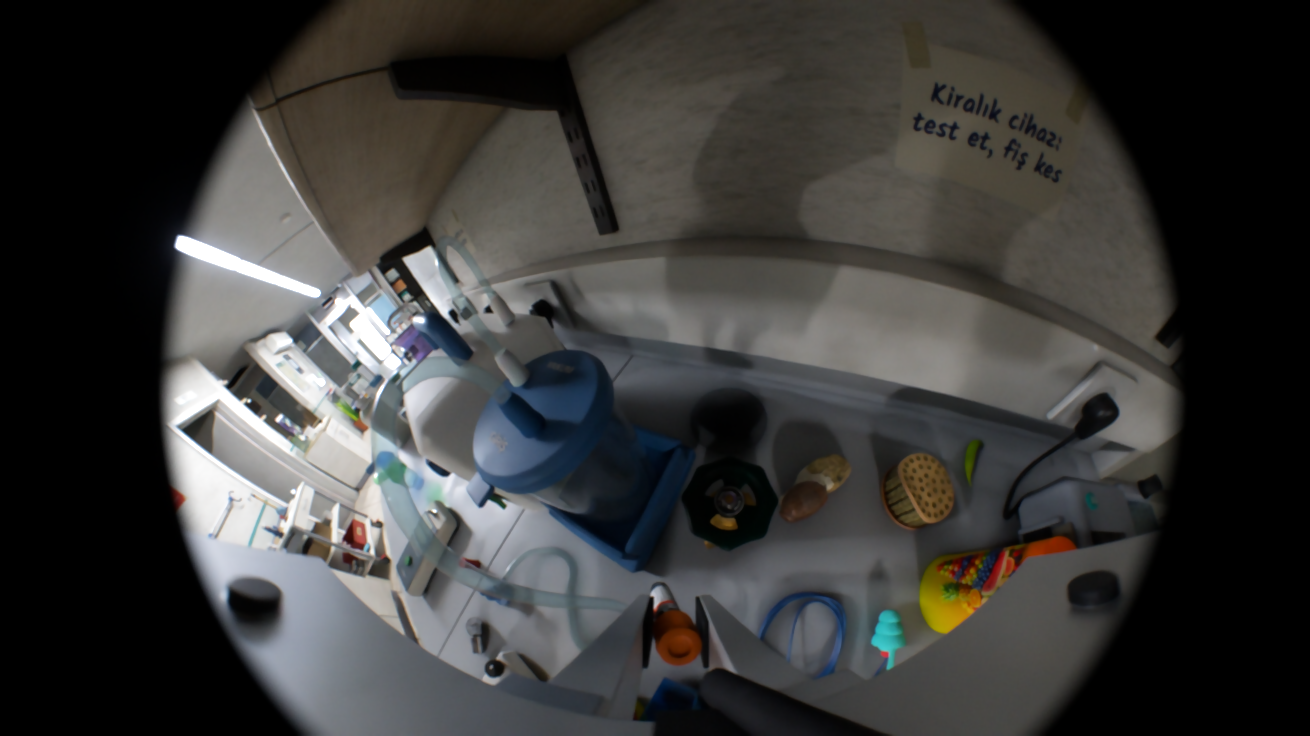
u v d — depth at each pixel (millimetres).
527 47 70
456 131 136
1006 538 88
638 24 76
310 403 1304
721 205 195
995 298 80
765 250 169
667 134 157
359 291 4399
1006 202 56
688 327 252
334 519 640
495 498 182
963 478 155
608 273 240
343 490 1181
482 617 159
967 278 101
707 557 195
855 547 163
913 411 233
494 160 223
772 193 167
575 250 314
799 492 184
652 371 392
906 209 117
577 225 277
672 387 359
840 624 116
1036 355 69
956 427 195
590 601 178
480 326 204
